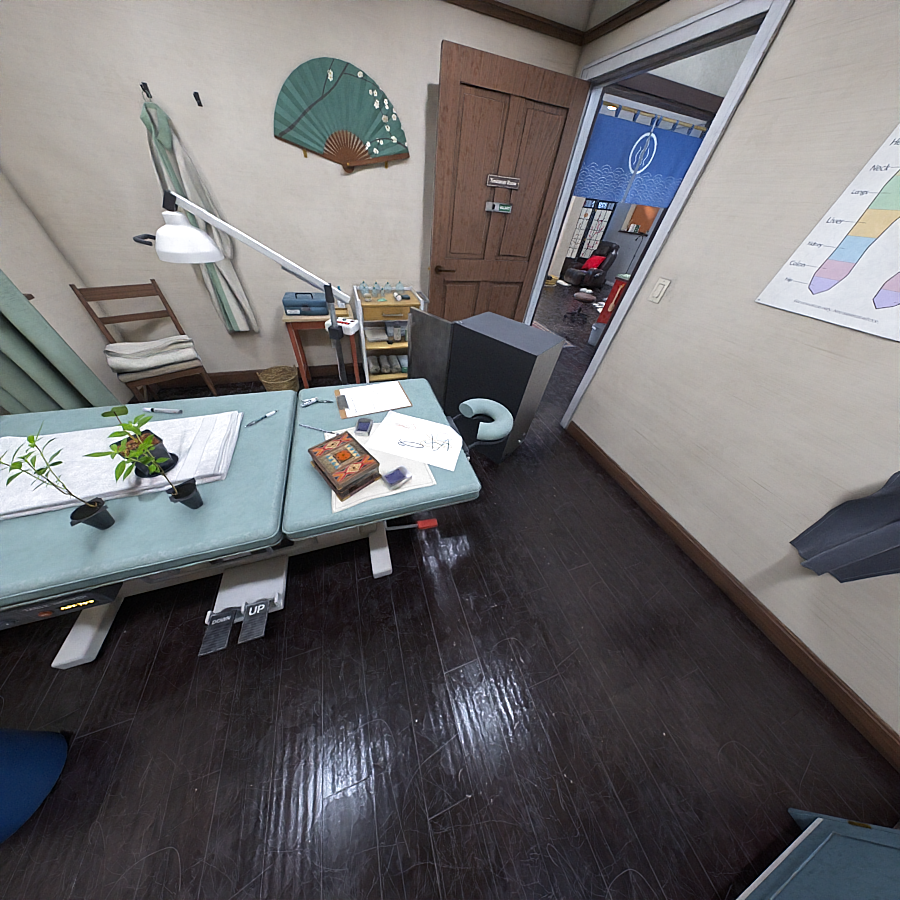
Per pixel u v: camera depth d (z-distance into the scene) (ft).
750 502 4.169
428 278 7.776
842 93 2.972
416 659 3.617
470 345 5.392
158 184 4.973
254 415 3.525
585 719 3.326
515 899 2.428
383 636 3.773
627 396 5.821
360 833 2.609
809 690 3.726
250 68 4.671
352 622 3.863
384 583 4.280
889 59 2.707
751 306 3.863
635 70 4.952
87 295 5.395
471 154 5.763
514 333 5.230
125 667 3.325
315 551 4.560
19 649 3.364
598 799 2.881
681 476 5.036
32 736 2.608
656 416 5.310
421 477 2.988
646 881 2.548
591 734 3.235
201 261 3.467
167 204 3.225
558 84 5.452
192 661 3.416
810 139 3.206
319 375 8.650
